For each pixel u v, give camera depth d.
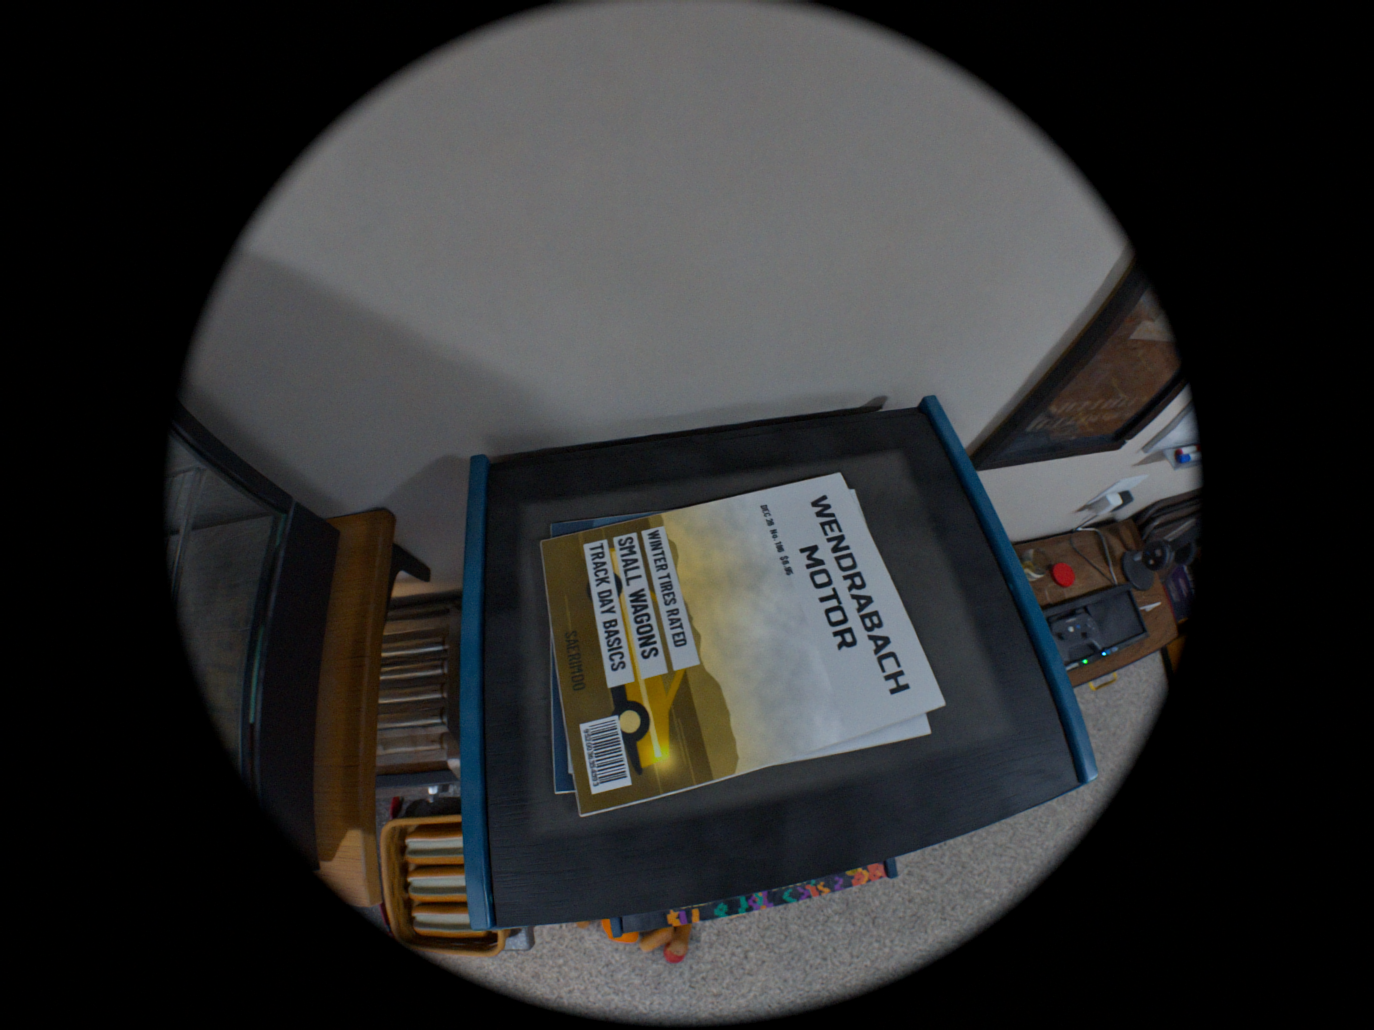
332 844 0.354
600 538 0.381
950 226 0.314
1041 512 0.988
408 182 0.232
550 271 0.304
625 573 0.366
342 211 0.235
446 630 0.772
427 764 0.715
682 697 0.323
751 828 0.291
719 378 0.429
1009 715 0.320
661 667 0.332
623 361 0.390
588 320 0.346
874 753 0.312
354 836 0.360
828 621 0.348
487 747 0.313
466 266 0.287
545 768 0.308
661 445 0.441
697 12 0.182
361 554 0.493
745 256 0.318
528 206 0.261
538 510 0.403
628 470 0.422
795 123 0.240
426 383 0.371
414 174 0.229
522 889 0.271
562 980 1.231
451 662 0.715
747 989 1.224
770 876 0.276
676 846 0.285
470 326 0.330
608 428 0.468
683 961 1.275
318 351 0.317
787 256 0.323
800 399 0.478
